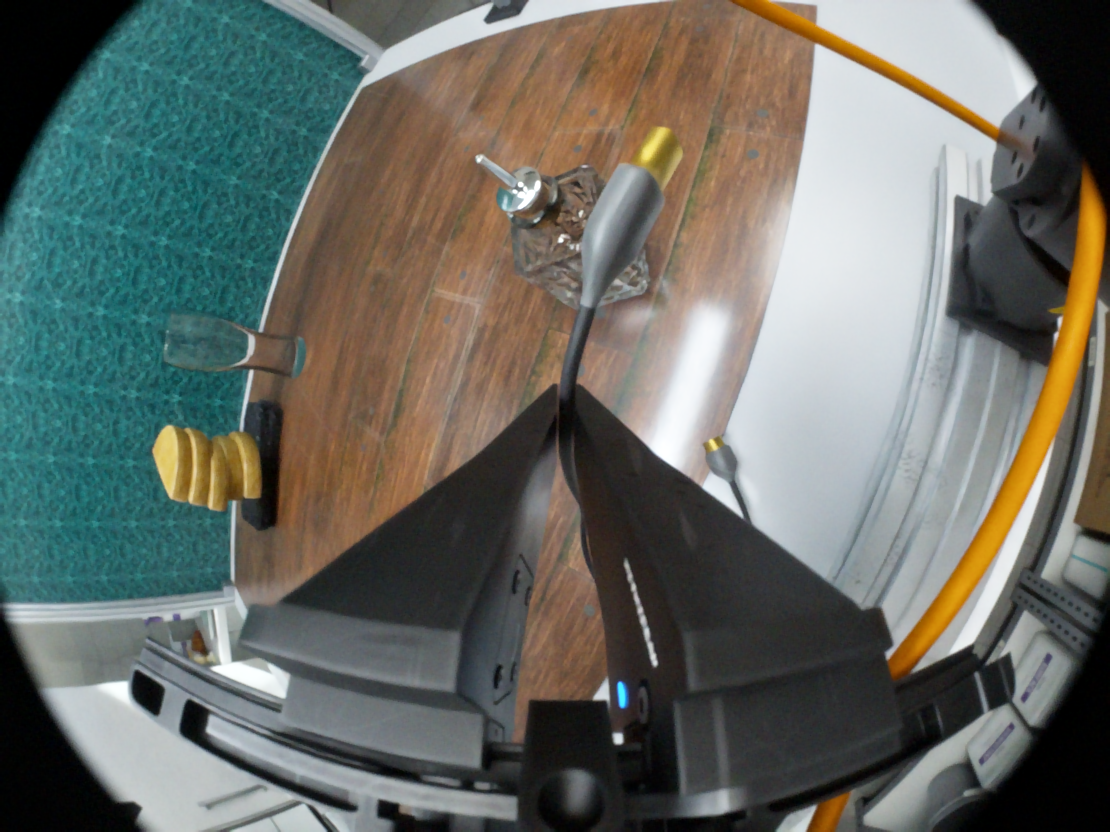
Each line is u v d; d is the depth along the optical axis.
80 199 0.253
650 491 0.058
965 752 0.430
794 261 0.206
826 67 0.184
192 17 0.242
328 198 0.517
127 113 0.254
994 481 0.116
